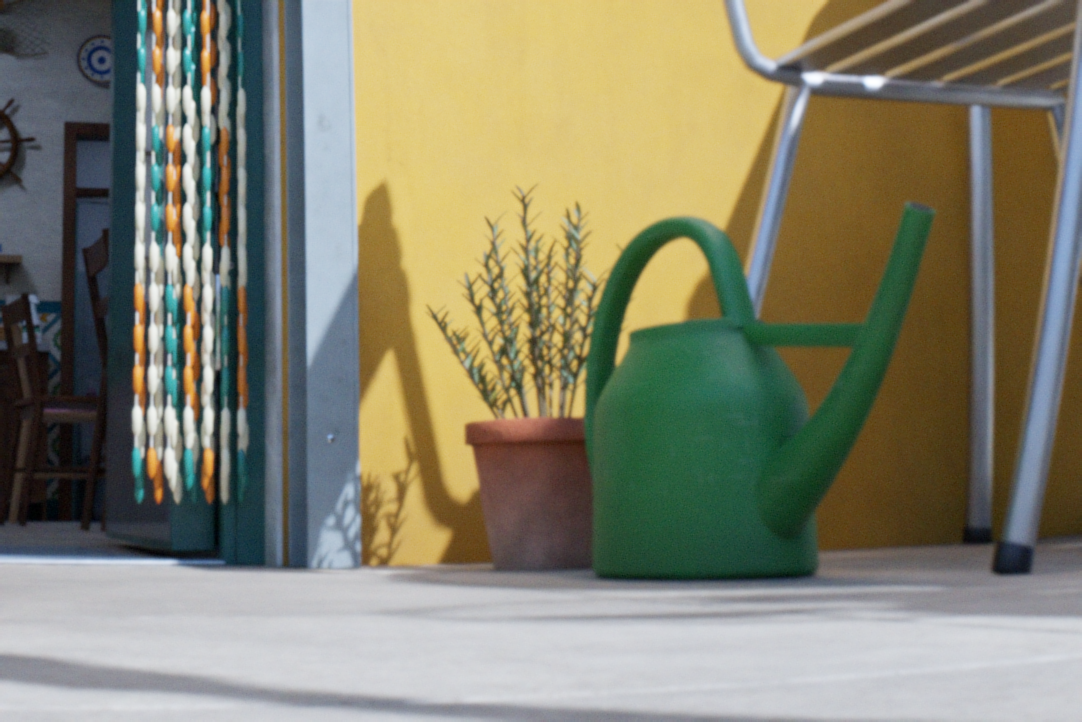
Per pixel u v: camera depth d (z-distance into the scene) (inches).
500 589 43.75
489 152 69.54
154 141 68.21
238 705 17.90
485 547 65.89
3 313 248.50
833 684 17.84
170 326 66.71
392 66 69.82
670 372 47.02
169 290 66.93
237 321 68.73
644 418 47.08
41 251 366.79
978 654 20.10
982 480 66.37
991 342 67.65
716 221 70.20
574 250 60.68
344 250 64.56
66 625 30.57
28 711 17.02
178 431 66.74
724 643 24.14
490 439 57.52
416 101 69.62
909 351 70.08
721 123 71.22
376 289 67.65
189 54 69.23
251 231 69.61
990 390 67.21
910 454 69.05
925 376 69.92
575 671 20.82
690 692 17.84
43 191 369.75
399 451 66.31
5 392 342.90
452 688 19.21
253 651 24.91
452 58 70.24
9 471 243.43
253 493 67.25
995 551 40.03
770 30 72.52
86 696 18.63
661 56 71.53
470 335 67.72
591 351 53.64
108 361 110.60
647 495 46.50
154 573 57.48
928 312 70.60
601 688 18.69
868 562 52.80
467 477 66.42
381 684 19.85
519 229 68.98
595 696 17.85
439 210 68.71
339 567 61.86
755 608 32.09
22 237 366.94
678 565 45.18
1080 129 43.01
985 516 66.05
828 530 67.83
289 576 54.88
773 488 43.98
